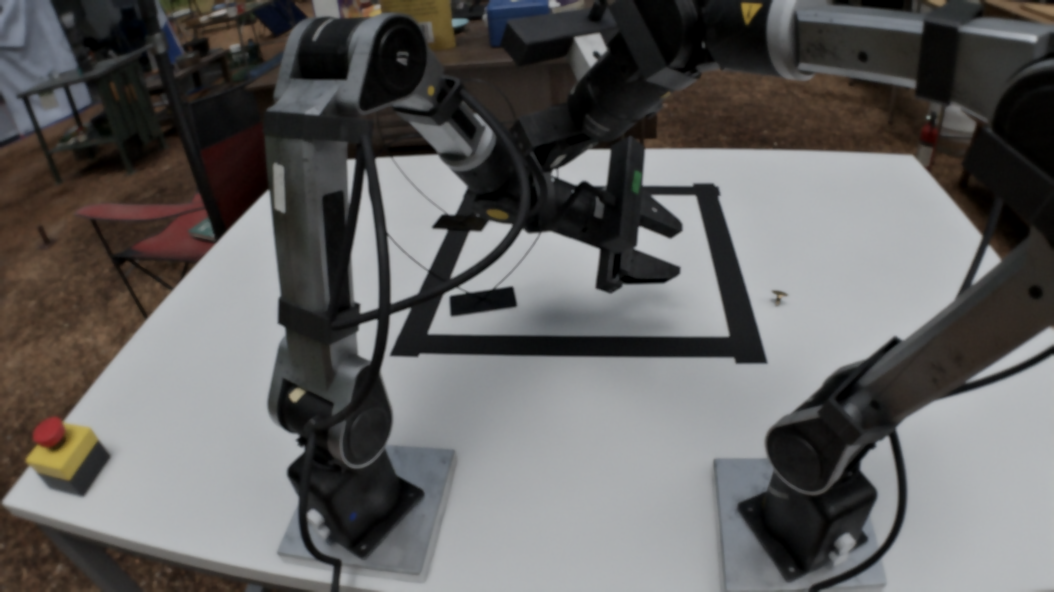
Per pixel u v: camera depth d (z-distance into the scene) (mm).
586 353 744
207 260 1022
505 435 650
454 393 708
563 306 825
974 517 491
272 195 417
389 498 542
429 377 733
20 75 5383
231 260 1012
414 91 429
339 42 396
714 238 931
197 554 542
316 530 515
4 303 2562
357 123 384
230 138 1632
